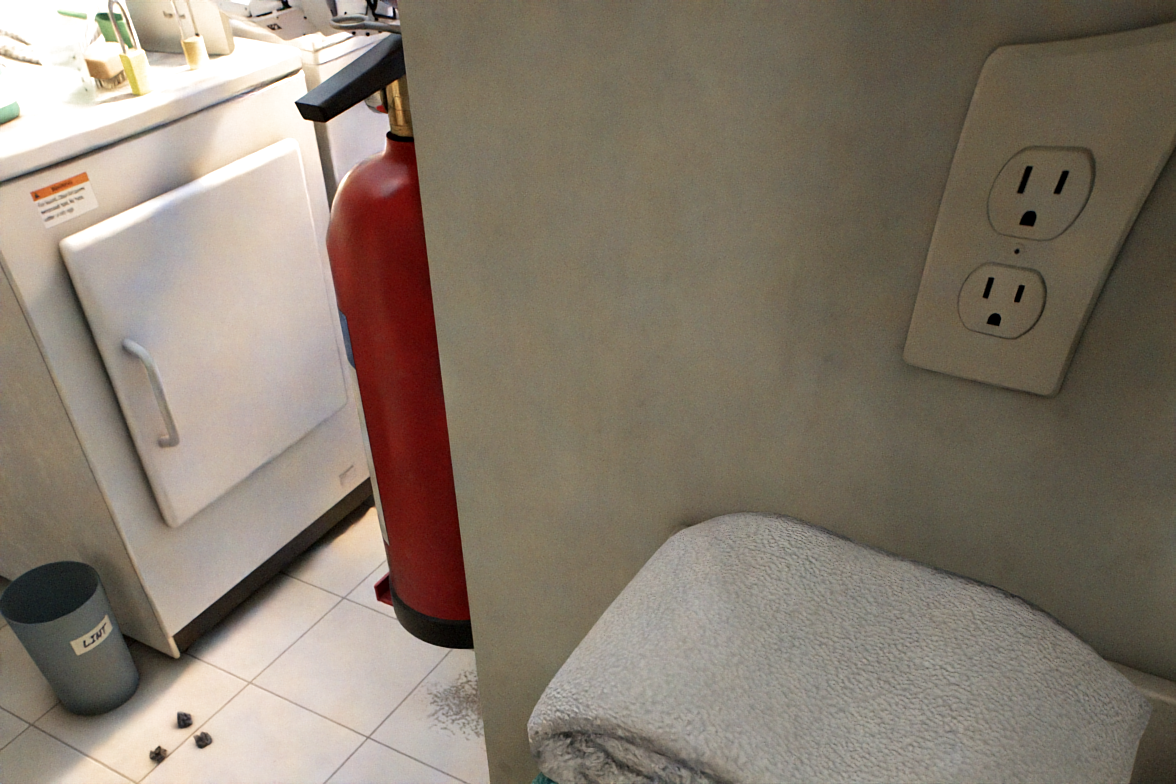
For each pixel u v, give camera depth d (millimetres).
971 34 348
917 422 450
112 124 1381
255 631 2007
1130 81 335
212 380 1672
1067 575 461
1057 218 362
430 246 529
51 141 1321
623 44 406
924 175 380
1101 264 365
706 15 384
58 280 1395
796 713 368
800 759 352
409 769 1738
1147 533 427
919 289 407
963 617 401
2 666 1966
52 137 1322
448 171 491
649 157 433
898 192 388
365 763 1752
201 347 1624
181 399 1630
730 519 459
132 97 1434
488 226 501
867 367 445
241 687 1897
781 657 384
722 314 466
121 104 1412
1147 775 491
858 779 346
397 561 832
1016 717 363
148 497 1695
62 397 1478
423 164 496
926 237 394
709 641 385
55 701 1891
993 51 348
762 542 430
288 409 1861
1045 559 462
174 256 1507
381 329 659
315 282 1793
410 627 883
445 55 451
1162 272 362
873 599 410
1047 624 402
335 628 2004
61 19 1649
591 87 425
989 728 359
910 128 372
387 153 622
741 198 423
